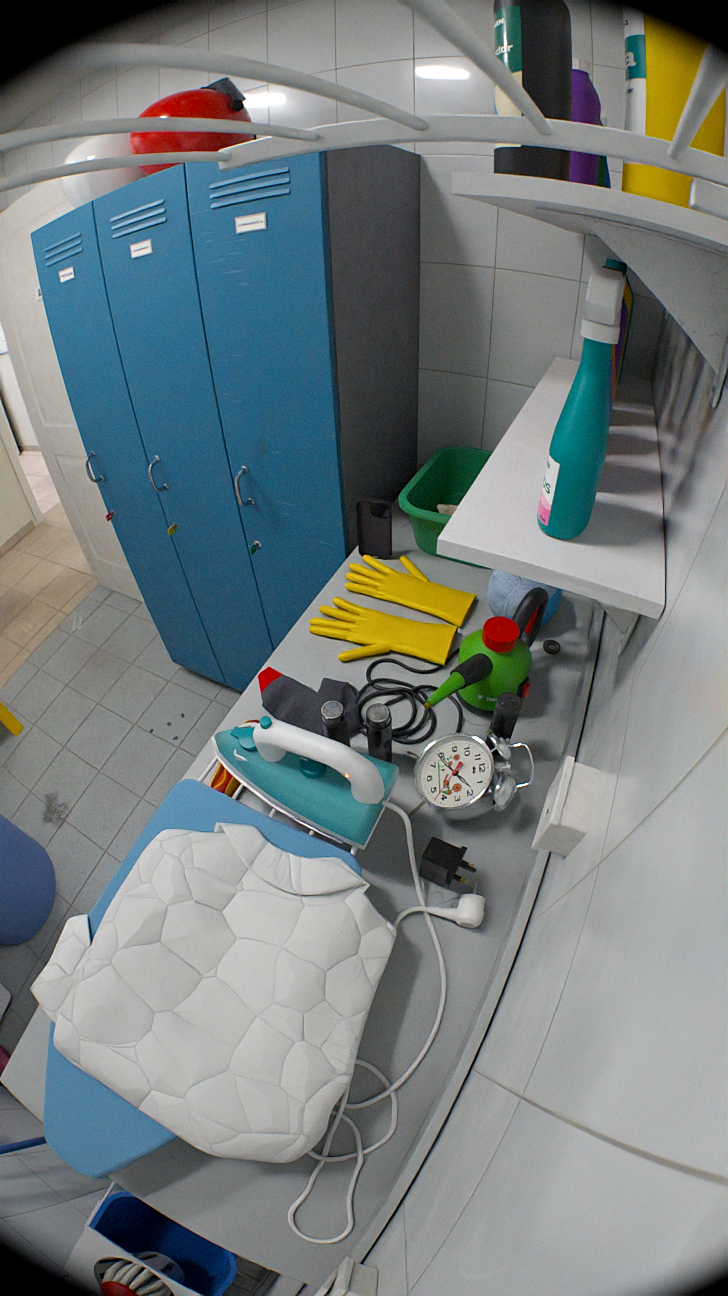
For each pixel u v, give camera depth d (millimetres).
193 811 613
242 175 546
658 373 807
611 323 330
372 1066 479
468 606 972
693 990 141
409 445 1297
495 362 1084
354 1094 457
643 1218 68
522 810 717
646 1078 133
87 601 2398
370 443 1073
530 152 202
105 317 861
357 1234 312
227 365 879
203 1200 329
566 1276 66
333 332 775
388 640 916
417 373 1176
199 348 866
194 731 1872
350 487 1057
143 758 1786
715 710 238
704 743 240
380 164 627
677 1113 99
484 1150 242
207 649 1776
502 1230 131
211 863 536
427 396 1229
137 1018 388
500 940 592
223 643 1693
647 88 127
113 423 1117
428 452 1360
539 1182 144
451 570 1076
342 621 954
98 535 2104
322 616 987
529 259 850
